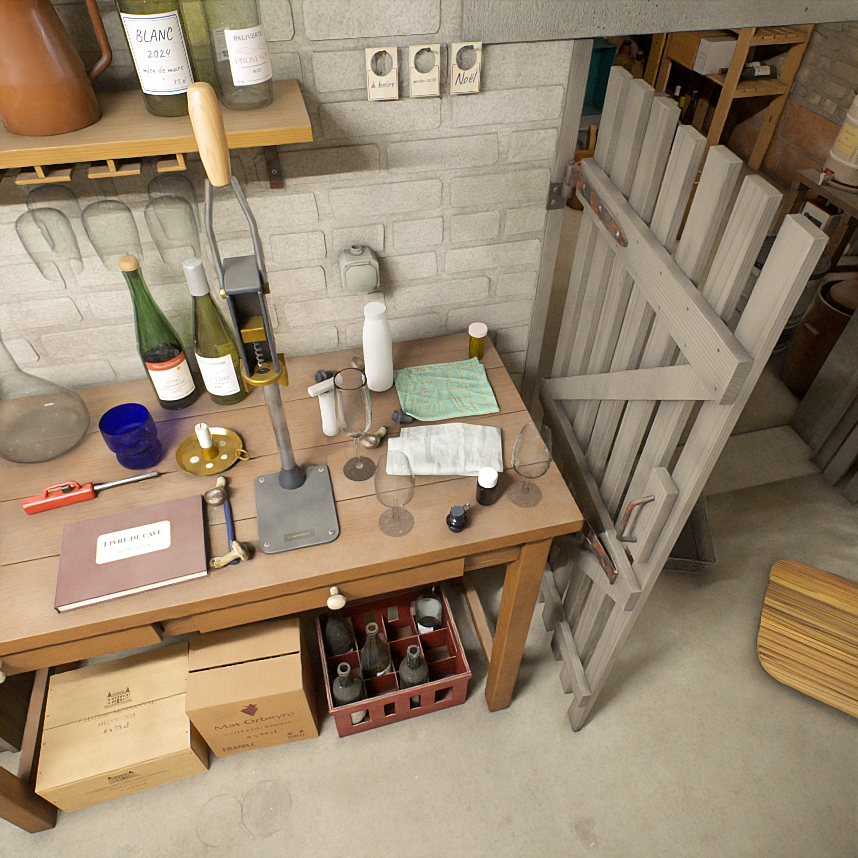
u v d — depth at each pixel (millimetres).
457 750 1637
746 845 1495
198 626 1030
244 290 730
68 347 1217
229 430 1179
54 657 989
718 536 2118
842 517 2178
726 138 4448
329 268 1242
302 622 1885
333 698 1645
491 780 1589
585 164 1161
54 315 1166
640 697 1738
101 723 1507
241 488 1096
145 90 844
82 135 818
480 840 1497
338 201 1149
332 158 1091
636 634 1868
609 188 1085
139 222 1086
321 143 1072
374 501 1079
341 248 1213
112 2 870
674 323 896
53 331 1190
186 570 958
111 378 1291
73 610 931
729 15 1082
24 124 803
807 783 1591
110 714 1521
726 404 826
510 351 1520
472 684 1759
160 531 1007
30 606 935
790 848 1492
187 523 1019
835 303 2347
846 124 3049
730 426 842
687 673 1787
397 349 1373
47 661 992
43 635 909
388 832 1507
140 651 1817
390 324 1370
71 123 820
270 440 1178
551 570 1775
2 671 945
